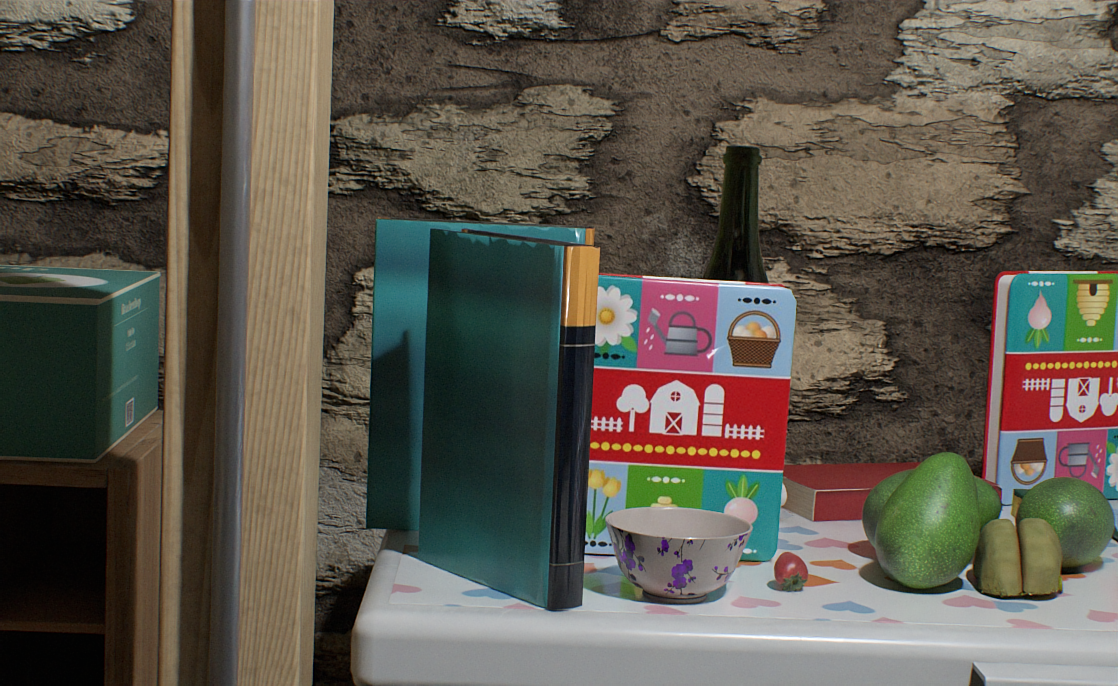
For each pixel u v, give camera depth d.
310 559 1.221
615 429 1.353
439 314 1.293
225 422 1.135
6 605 1.467
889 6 1.880
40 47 1.856
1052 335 1.627
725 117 1.886
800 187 1.877
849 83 1.889
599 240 1.900
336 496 1.911
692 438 1.357
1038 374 1.626
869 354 1.917
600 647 1.189
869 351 1.917
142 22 1.863
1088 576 1.379
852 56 1.887
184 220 1.144
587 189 1.892
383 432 1.411
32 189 1.862
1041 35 1.866
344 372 1.889
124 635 1.425
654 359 1.348
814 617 1.223
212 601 1.152
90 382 1.413
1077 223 1.903
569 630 1.190
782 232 1.895
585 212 1.897
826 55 1.884
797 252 1.912
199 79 1.134
